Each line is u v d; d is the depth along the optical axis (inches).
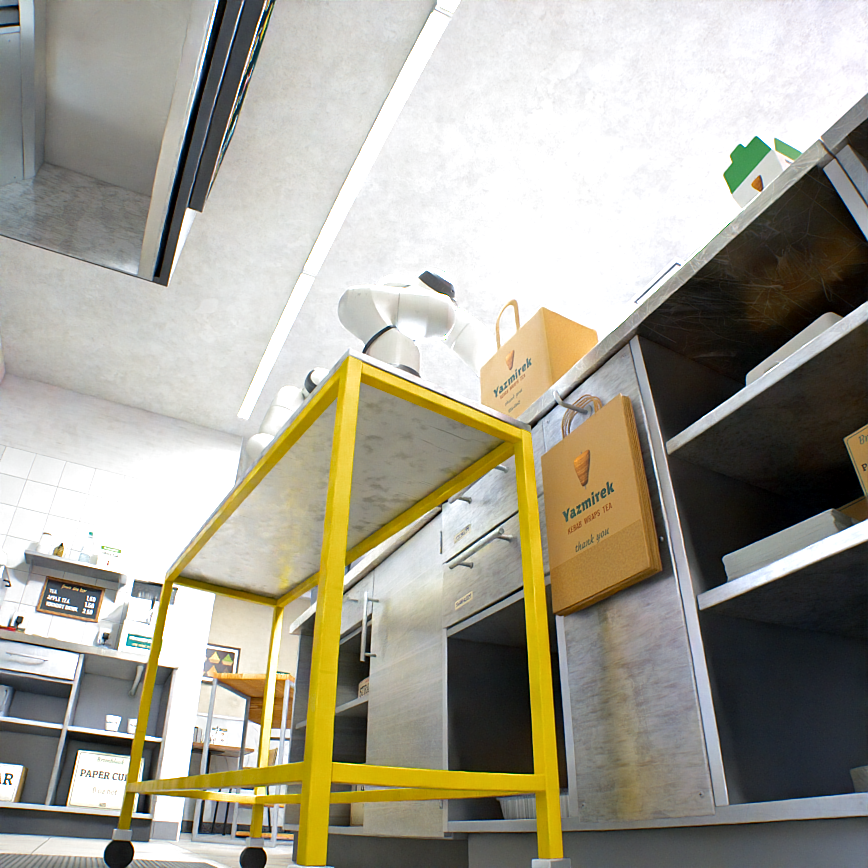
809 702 31.91
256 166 109.63
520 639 54.61
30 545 141.69
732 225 34.41
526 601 38.67
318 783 25.70
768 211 32.47
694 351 42.52
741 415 32.69
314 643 29.48
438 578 58.95
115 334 146.77
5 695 112.86
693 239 122.97
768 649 32.32
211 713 142.36
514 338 56.54
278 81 96.01
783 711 30.57
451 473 50.24
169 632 134.38
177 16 76.41
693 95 97.08
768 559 29.93
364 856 62.61
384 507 55.20
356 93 98.23
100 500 155.44
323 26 88.66
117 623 143.43
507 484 51.31
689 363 42.77
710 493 36.48
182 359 155.19
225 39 64.70
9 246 122.46
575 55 92.37
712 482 37.13
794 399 31.41
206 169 80.56
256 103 99.16
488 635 53.47
